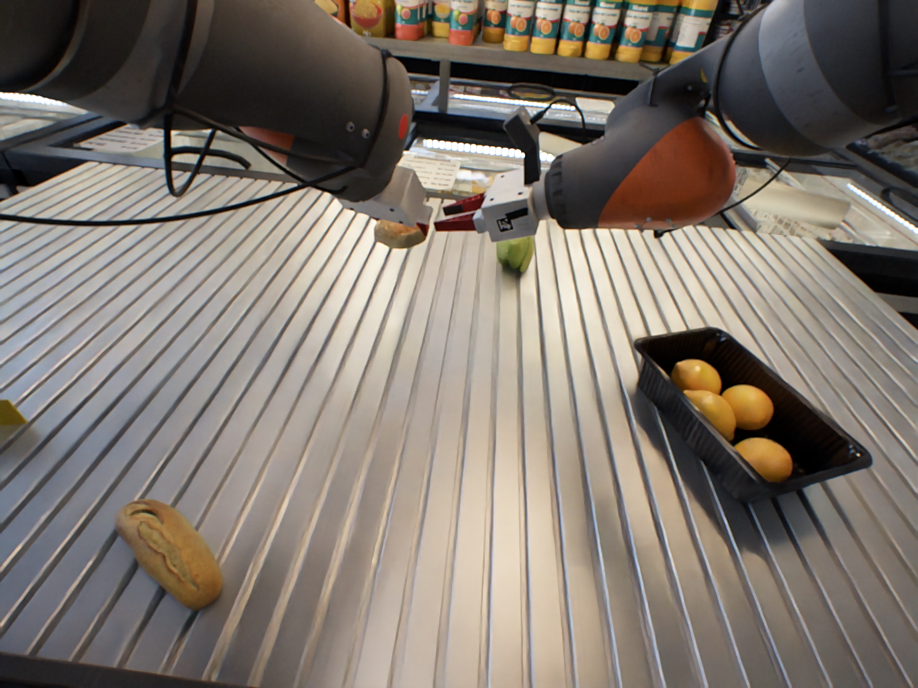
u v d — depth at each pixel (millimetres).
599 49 1532
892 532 509
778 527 504
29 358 622
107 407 568
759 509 519
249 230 946
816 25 314
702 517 507
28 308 703
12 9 163
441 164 1560
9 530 443
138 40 210
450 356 685
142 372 622
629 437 588
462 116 1930
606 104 2490
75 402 569
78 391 583
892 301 1252
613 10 1462
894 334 814
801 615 434
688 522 511
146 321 699
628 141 500
